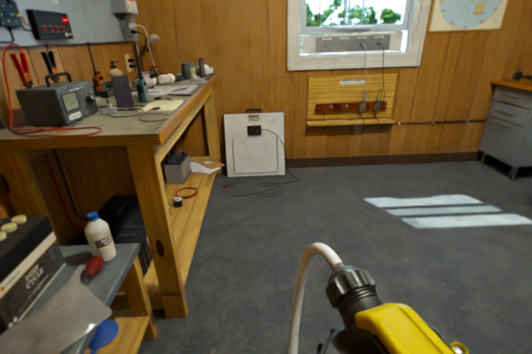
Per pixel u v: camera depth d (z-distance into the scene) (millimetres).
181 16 2240
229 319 1315
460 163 2745
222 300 1411
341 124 2512
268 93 2491
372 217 1998
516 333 1210
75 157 1483
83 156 1551
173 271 1213
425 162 2780
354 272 558
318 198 2251
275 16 2253
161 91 1691
